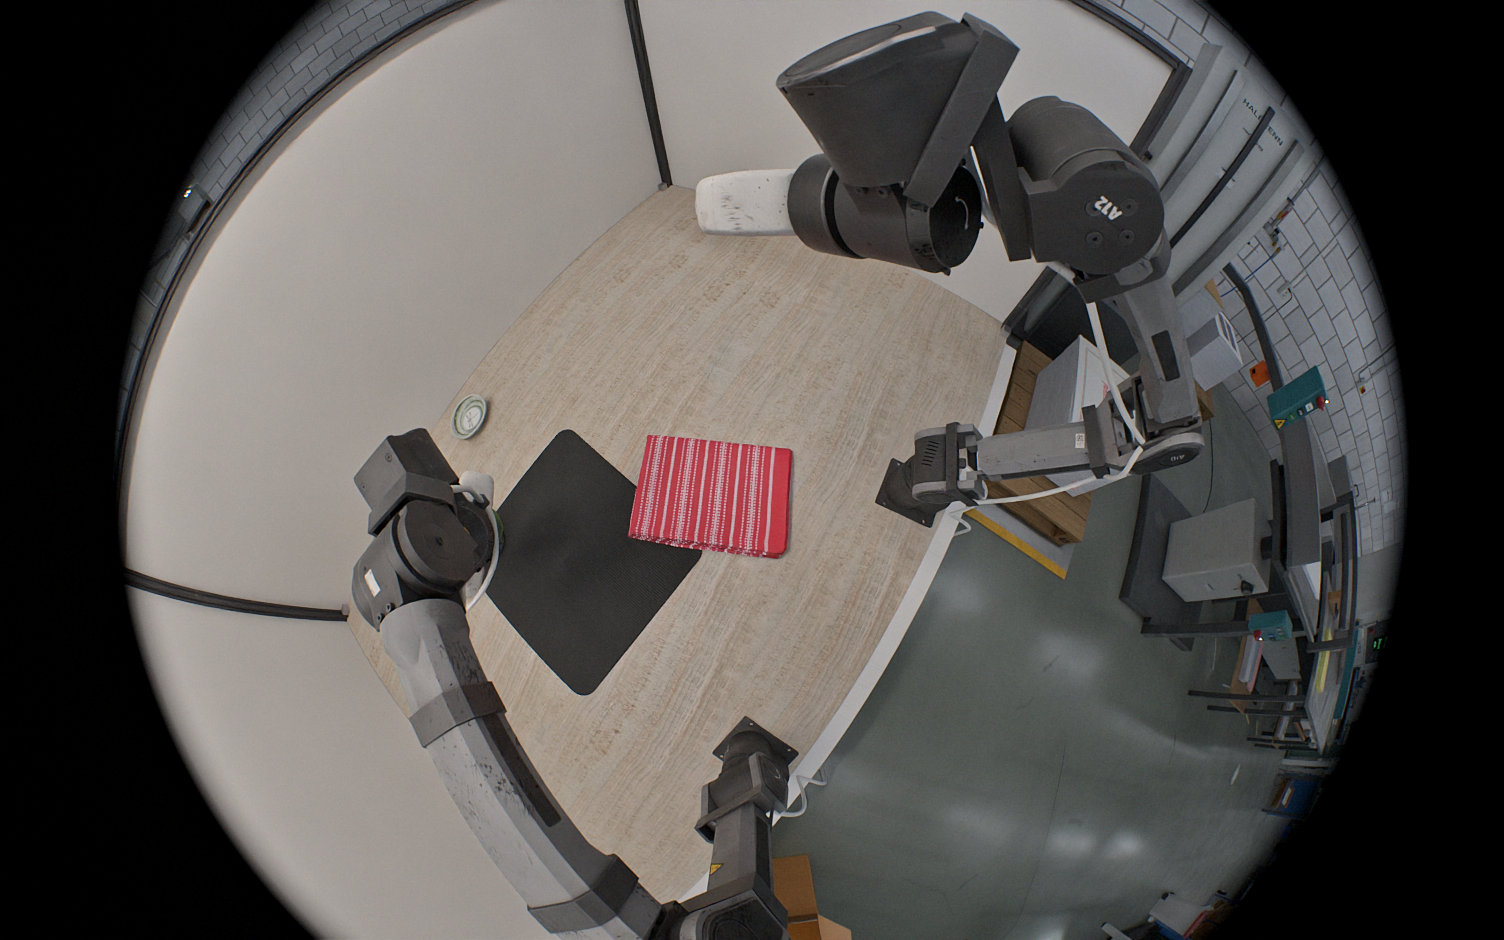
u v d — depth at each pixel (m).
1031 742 1.020
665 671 0.491
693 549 0.540
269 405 0.236
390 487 0.176
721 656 0.498
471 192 0.414
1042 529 1.255
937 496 0.429
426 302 0.464
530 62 0.308
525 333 0.672
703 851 0.396
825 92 0.081
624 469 0.581
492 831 0.089
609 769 0.439
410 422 0.548
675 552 0.539
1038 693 1.084
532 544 0.541
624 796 0.425
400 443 0.185
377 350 0.413
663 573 0.530
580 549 0.539
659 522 0.538
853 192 0.133
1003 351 0.653
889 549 0.541
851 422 0.602
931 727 1.078
